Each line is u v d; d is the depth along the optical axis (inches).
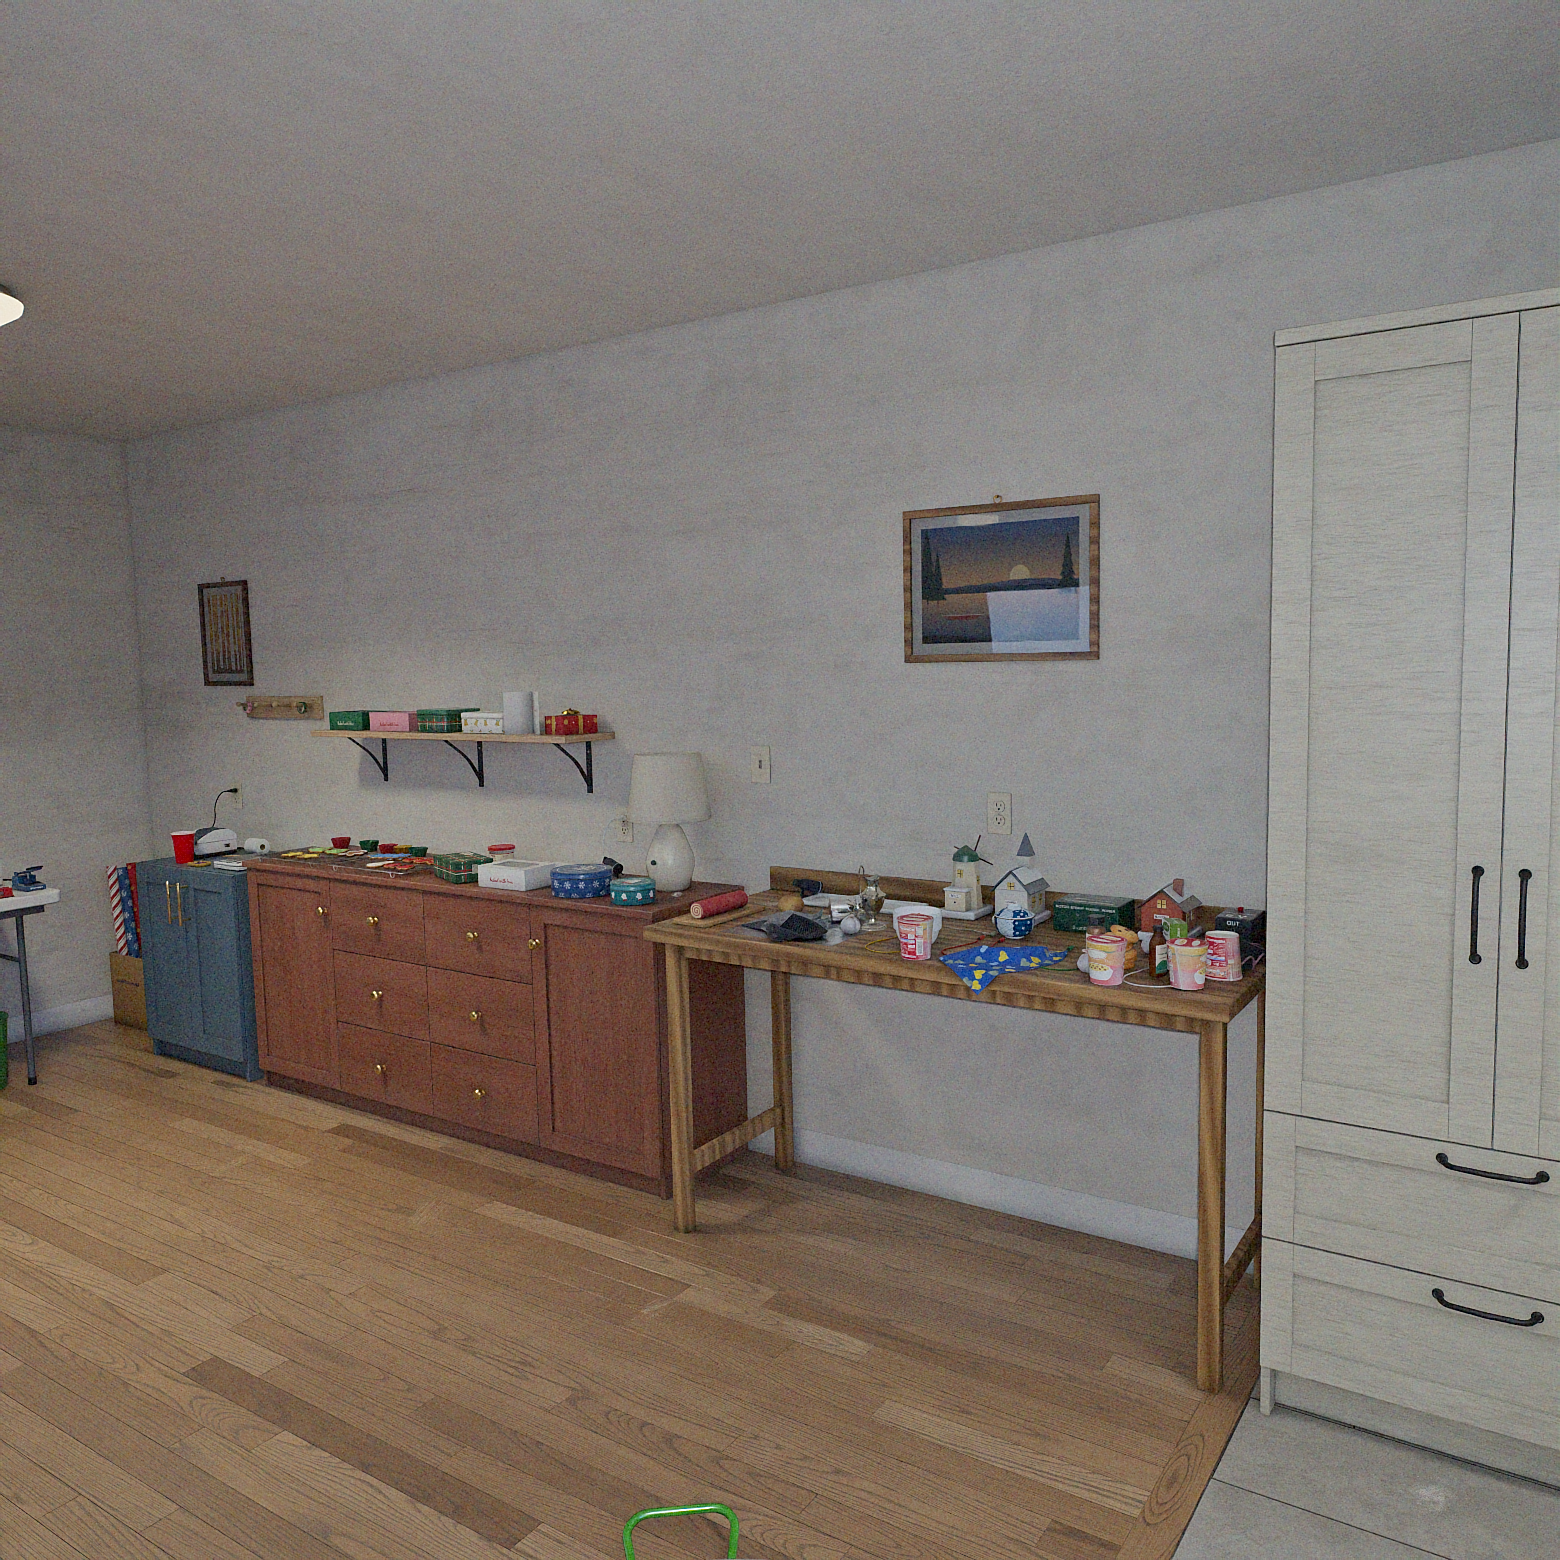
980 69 86.79
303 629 197.08
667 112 92.55
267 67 84.27
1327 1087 94.58
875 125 95.62
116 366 166.39
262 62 83.56
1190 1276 122.53
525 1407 103.38
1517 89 91.77
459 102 90.16
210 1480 94.96
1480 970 88.11
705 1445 97.89
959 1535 87.31
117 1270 128.48
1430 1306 91.95
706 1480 93.73
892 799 140.67
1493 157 103.41
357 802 193.54
